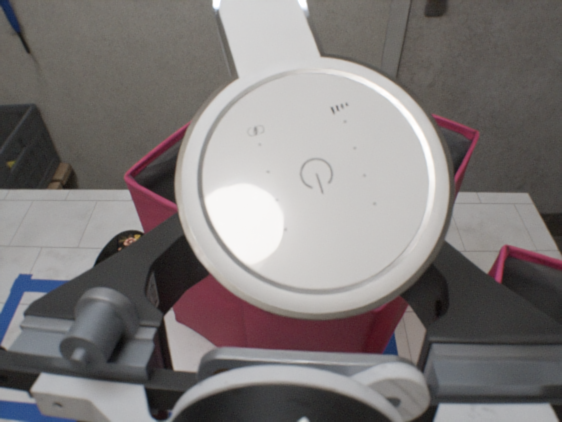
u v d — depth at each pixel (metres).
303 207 0.108
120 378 0.106
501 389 0.099
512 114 1.203
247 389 0.078
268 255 0.105
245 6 0.124
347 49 1.056
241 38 0.121
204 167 0.111
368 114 0.114
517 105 1.181
